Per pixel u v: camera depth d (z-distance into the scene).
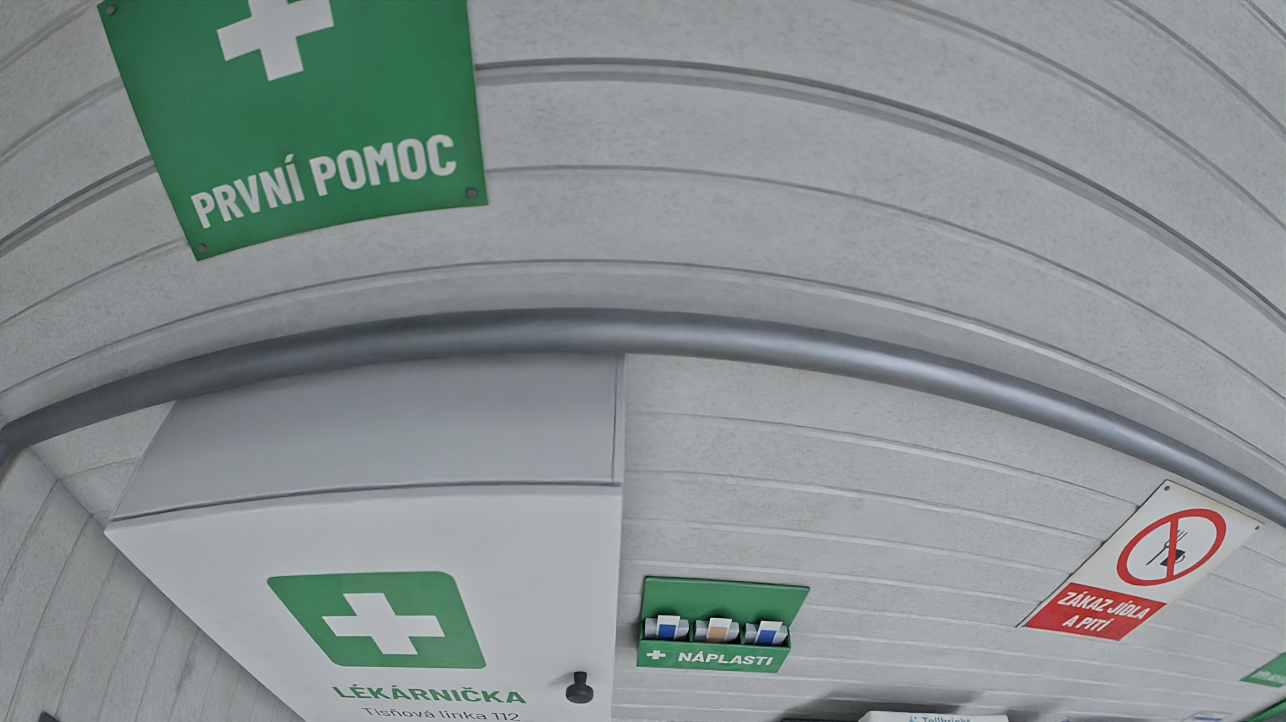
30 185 0.147
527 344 0.294
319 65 0.150
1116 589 0.517
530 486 0.301
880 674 0.781
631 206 0.249
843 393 0.363
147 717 0.602
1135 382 0.280
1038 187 0.180
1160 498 0.374
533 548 0.342
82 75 0.099
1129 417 0.310
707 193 0.237
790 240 0.259
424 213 0.249
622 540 0.548
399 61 0.157
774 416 0.392
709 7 0.134
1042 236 0.209
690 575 0.596
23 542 0.380
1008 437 0.367
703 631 0.668
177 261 0.244
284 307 0.298
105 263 0.226
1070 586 0.530
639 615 0.676
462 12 0.136
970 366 0.280
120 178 0.178
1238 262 0.150
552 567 0.360
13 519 0.361
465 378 0.338
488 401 0.328
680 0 0.132
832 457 0.424
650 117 0.196
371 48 0.147
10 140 0.110
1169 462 0.285
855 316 0.301
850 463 0.427
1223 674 0.659
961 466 0.408
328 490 0.306
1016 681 0.768
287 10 0.114
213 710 0.748
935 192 0.207
